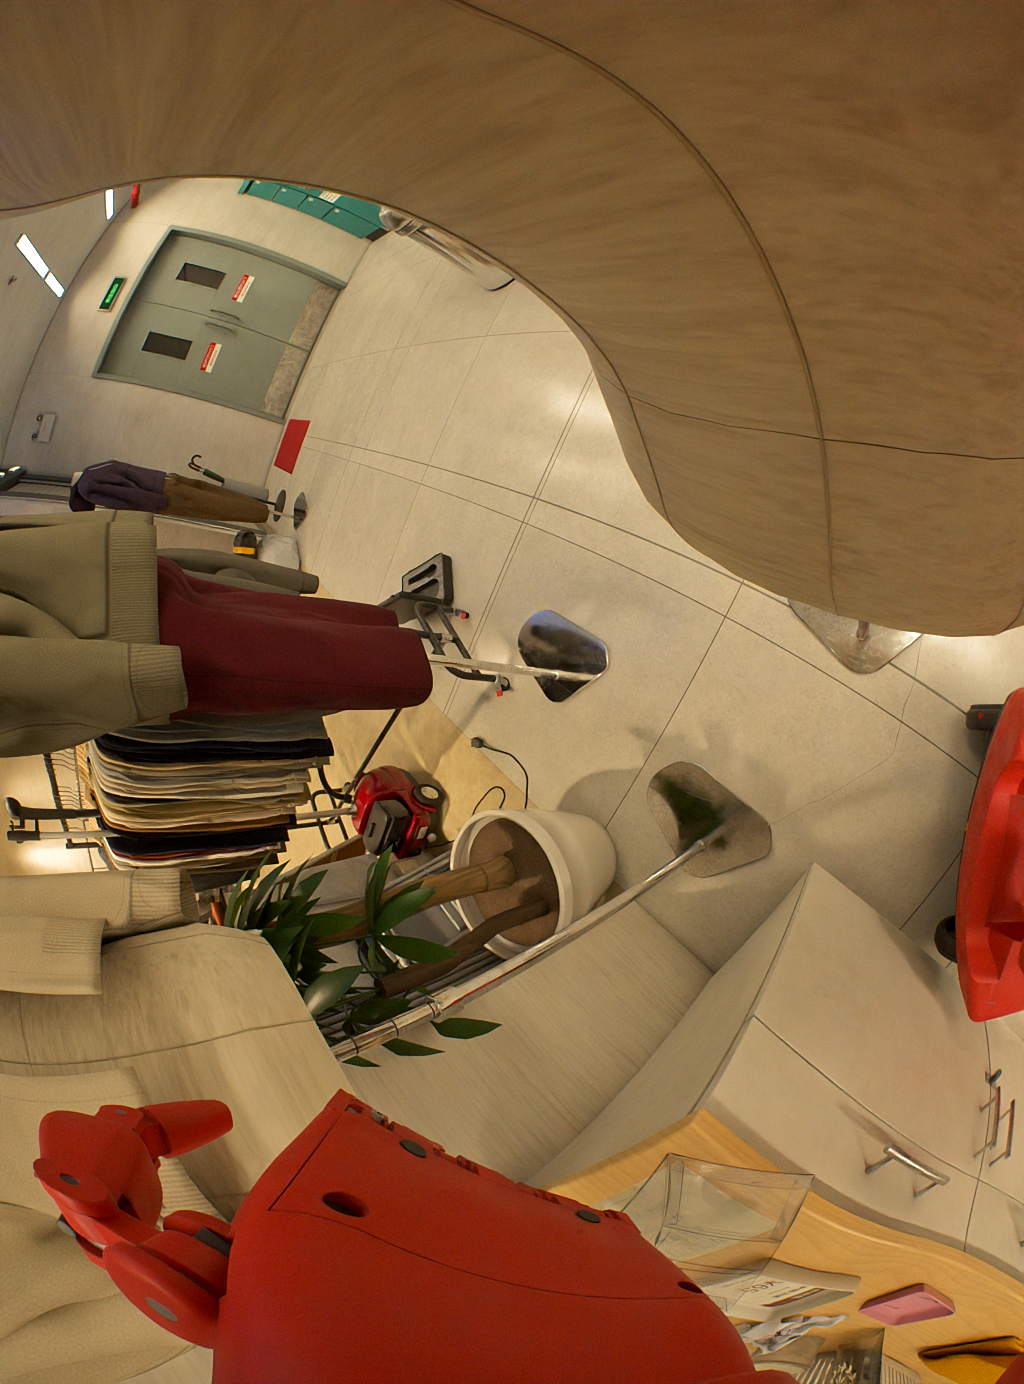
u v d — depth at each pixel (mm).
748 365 106
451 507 1836
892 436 99
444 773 1803
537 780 1481
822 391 99
